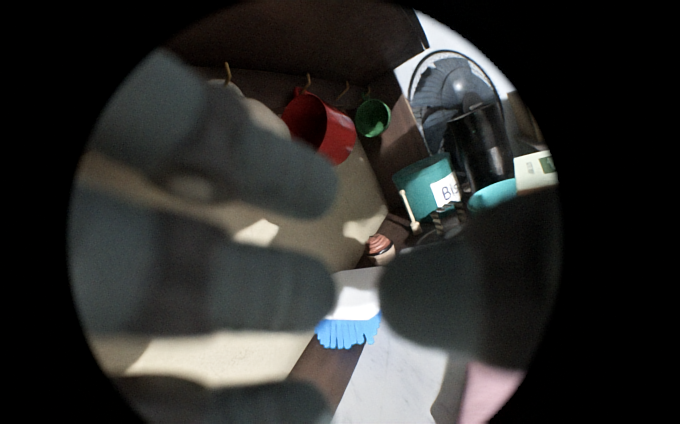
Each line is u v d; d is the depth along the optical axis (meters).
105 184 0.191
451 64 0.641
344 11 0.221
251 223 0.318
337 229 0.485
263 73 0.277
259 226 0.328
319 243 0.426
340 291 0.314
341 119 0.288
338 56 0.344
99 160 0.188
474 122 0.357
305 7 0.189
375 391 0.222
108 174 0.194
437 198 0.490
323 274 0.060
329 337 0.307
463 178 0.797
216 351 0.241
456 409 0.164
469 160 0.403
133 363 0.178
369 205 0.642
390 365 0.242
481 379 0.156
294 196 0.065
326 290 0.058
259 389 0.050
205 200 0.063
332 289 0.060
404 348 0.253
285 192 0.063
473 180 0.420
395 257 0.063
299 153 0.063
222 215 0.286
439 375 0.201
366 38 0.318
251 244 0.053
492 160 0.371
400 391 0.208
